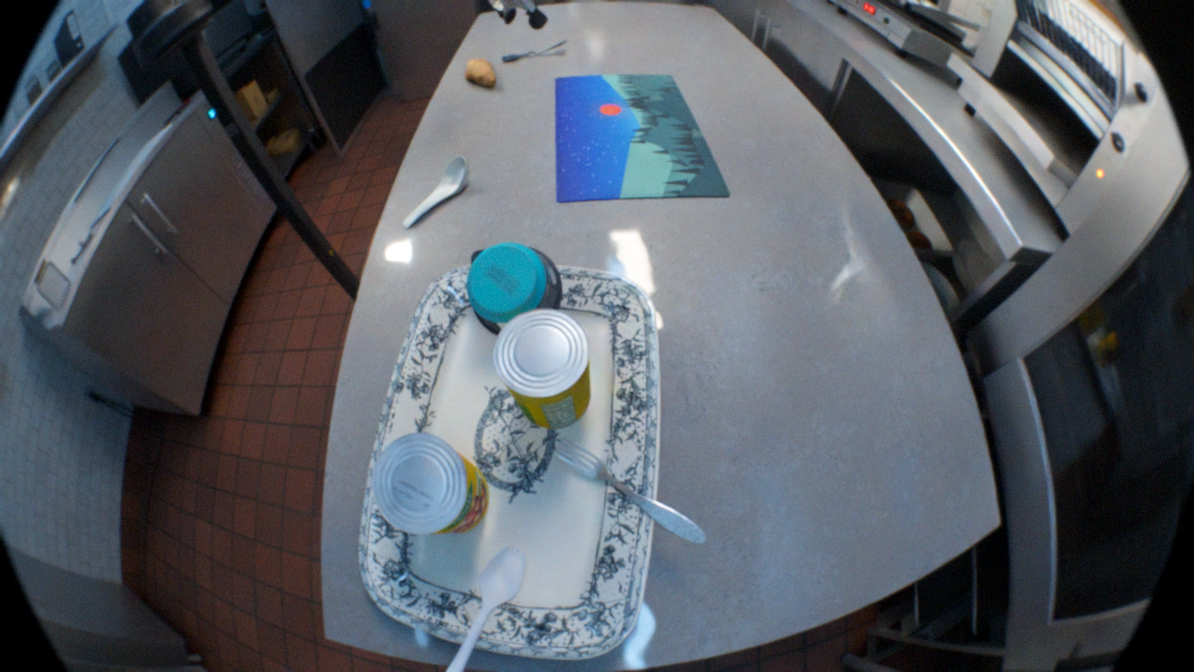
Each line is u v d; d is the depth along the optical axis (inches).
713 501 13.32
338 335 49.87
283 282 55.45
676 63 30.16
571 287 16.60
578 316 16.67
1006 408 13.14
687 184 21.22
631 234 19.50
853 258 18.76
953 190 34.53
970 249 28.77
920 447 13.47
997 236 12.73
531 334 12.06
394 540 11.85
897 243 19.44
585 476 13.70
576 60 30.47
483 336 16.56
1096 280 6.15
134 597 18.72
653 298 17.63
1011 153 16.41
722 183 21.31
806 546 12.13
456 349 16.20
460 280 16.81
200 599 27.77
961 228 32.58
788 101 27.35
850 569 11.38
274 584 32.10
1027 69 10.83
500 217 20.36
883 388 15.04
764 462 13.91
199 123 33.36
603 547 11.98
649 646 10.77
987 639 18.80
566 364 11.57
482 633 10.05
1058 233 11.84
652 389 14.09
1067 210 10.15
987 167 14.13
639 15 38.35
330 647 29.12
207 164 37.70
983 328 15.36
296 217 25.75
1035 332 11.00
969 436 13.31
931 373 15.20
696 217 20.06
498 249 14.46
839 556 11.73
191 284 37.63
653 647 10.74
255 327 51.13
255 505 37.15
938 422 13.93
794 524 12.61
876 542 11.75
